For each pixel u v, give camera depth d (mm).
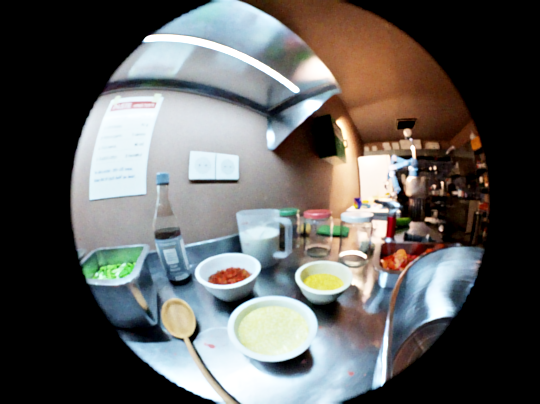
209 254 321
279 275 265
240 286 159
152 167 225
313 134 853
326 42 621
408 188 1085
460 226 864
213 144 361
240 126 430
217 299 172
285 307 132
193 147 313
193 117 295
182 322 93
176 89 215
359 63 824
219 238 352
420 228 362
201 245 305
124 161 151
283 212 398
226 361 55
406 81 693
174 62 117
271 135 537
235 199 431
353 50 629
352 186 1766
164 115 221
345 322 113
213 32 77
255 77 290
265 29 104
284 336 85
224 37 106
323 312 144
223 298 156
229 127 397
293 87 347
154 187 234
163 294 137
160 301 116
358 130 3002
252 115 466
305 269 214
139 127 166
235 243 388
